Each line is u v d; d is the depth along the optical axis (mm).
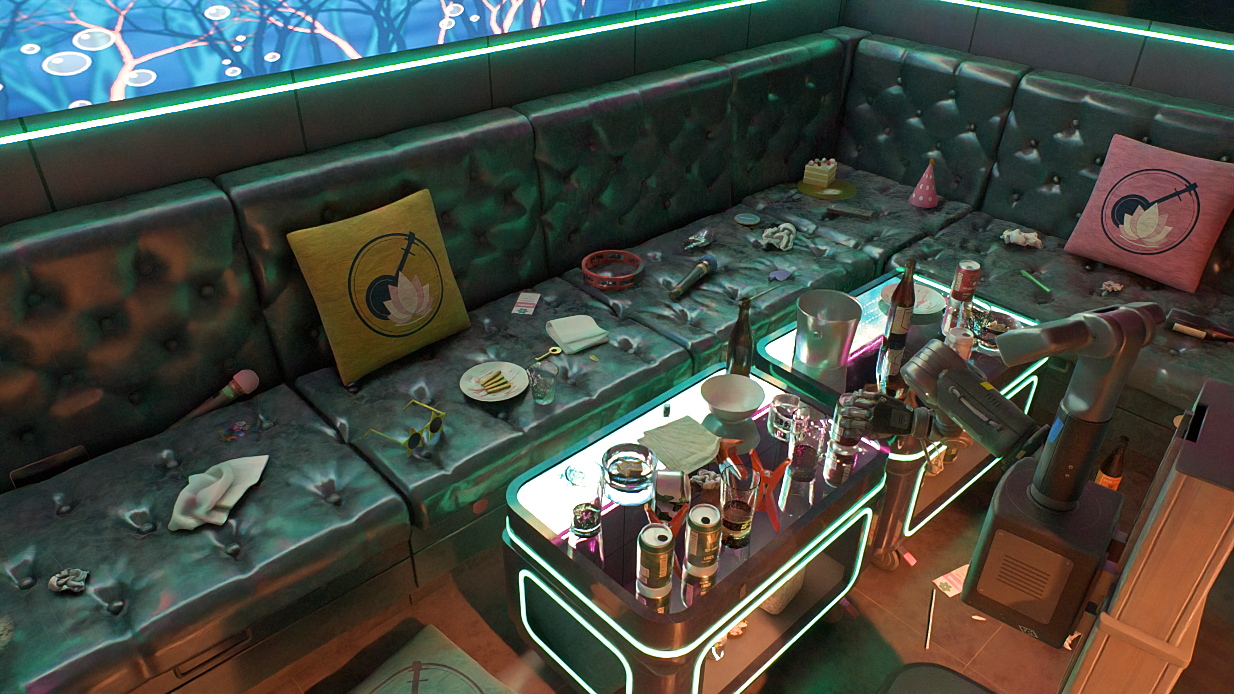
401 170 2322
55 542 1743
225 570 1688
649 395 2313
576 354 2365
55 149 1878
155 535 1772
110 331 1965
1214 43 2711
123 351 1984
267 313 2217
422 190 2346
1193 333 2482
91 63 1851
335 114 2284
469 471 1969
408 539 1909
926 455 1768
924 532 2401
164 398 2085
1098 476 2486
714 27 3142
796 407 2016
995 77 3129
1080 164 2995
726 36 3206
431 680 1817
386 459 1977
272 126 2182
